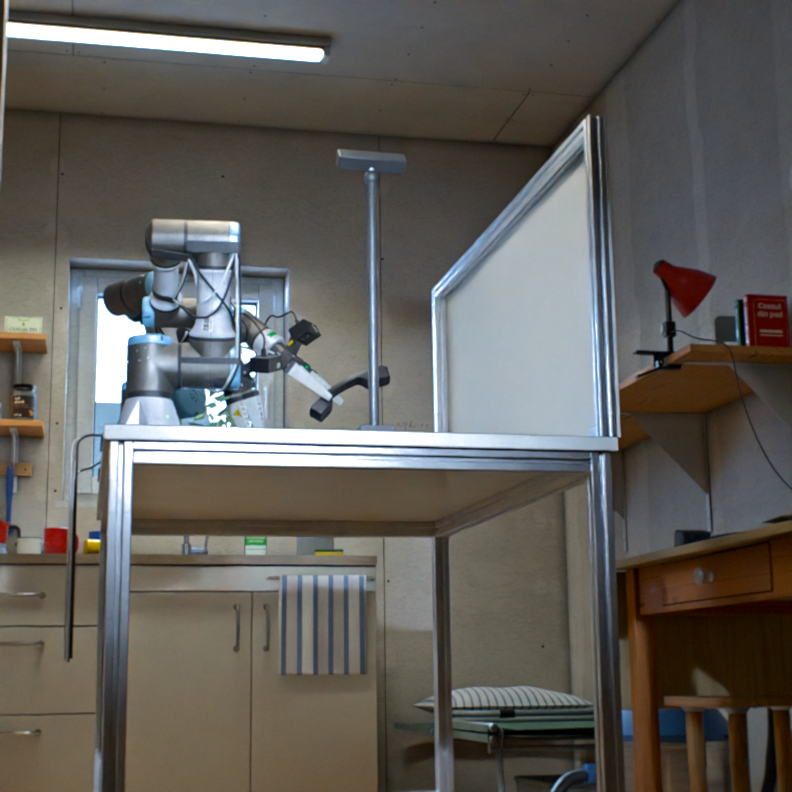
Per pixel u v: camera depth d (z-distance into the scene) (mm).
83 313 5111
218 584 4347
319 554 4542
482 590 5128
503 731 3695
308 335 3147
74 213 5070
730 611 3063
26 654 4186
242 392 2945
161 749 4217
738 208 3903
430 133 5369
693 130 4214
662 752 3439
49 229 5039
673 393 3770
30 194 5049
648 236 4534
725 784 3454
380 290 5270
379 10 4376
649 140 4549
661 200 4438
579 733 3884
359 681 4383
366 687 4385
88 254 5052
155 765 4204
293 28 4489
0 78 2026
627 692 3042
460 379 3532
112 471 2279
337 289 5230
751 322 3519
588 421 2619
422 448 2400
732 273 3929
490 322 3282
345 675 4378
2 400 4888
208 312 2679
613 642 2408
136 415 2641
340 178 5317
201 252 2660
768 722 3509
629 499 4629
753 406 3781
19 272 4987
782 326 3536
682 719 3469
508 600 5142
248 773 4258
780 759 2874
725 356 3339
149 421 2626
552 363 2833
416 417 5200
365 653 4343
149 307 2810
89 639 4233
